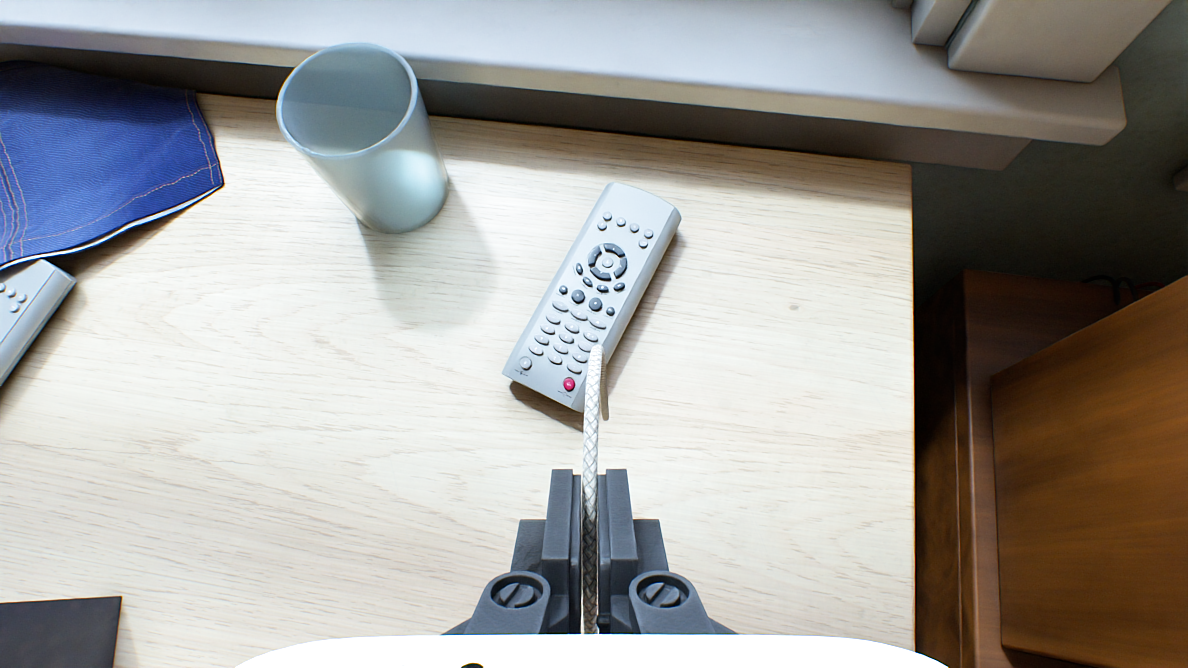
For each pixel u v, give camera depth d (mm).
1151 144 463
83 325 446
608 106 497
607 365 420
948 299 579
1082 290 547
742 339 421
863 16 426
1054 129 402
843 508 384
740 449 398
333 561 387
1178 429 330
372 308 440
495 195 465
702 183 461
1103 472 380
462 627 116
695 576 375
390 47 435
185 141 485
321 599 380
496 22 438
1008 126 406
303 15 448
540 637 85
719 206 454
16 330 424
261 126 495
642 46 426
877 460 392
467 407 415
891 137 480
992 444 509
